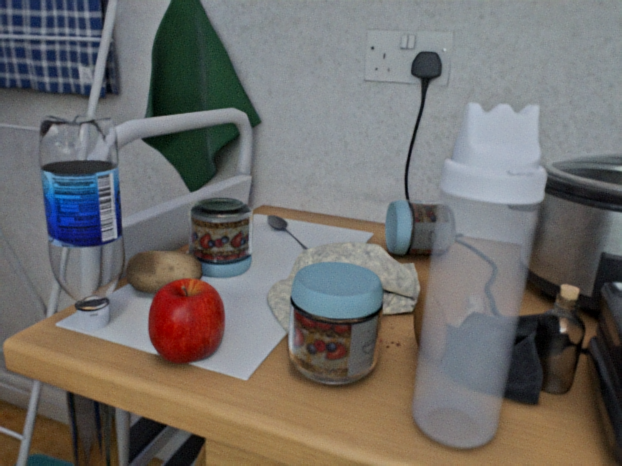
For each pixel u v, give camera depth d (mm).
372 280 473
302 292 447
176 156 1083
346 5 877
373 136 922
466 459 386
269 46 948
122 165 1153
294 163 995
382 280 616
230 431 429
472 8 807
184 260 608
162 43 960
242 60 976
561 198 612
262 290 648
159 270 591
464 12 813
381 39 863
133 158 1136
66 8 1039
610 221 571
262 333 546
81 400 542
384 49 866
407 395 458
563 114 801
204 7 975
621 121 775
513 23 792
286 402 441
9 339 517
